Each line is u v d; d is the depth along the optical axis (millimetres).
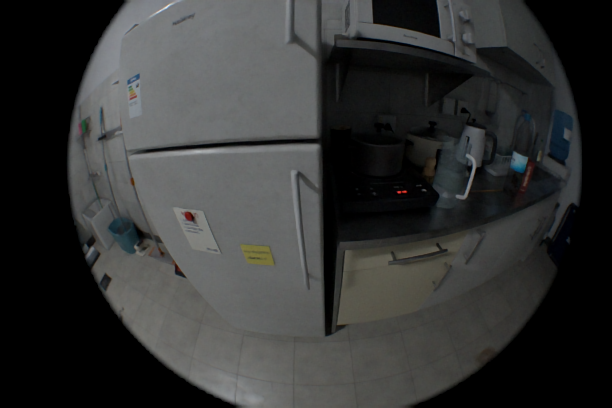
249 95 289
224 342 620
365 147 567
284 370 526
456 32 411
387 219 485
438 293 676
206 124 301
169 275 958
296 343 707
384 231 443
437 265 559
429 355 520
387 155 556
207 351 515
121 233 979
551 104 819
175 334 525
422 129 746
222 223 388
